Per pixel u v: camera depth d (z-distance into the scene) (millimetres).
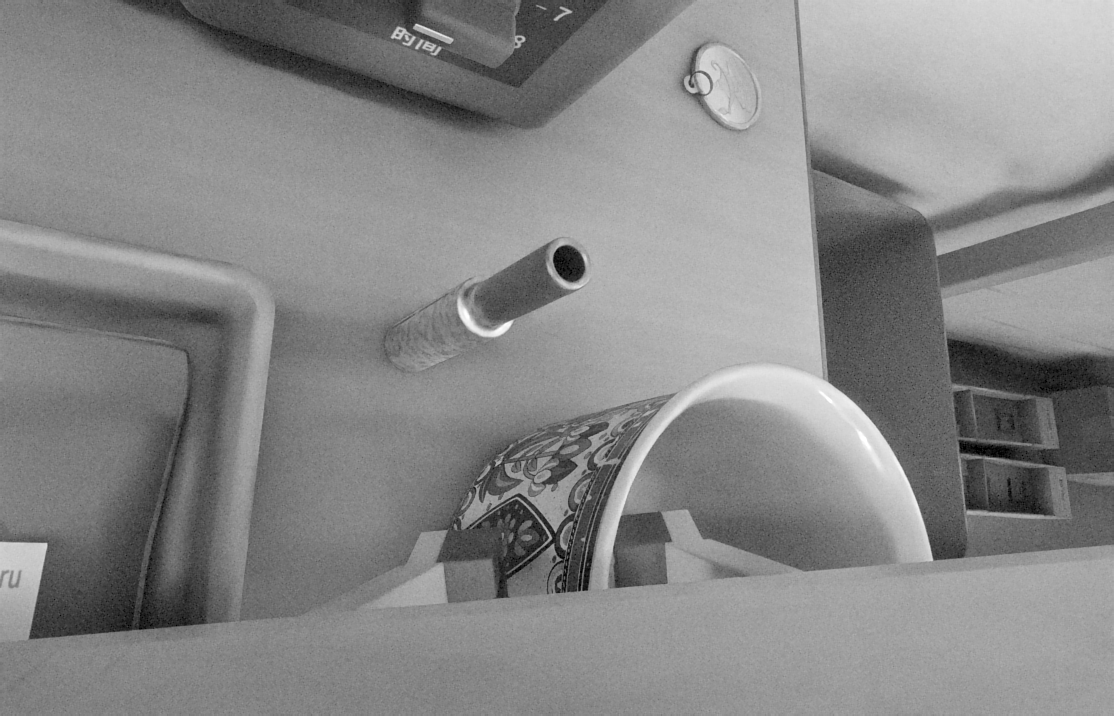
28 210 154
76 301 149
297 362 179
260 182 182
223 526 130
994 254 776
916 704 63
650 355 241
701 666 71
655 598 85
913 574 85
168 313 156
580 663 73
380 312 193
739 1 304
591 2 161
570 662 74
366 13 164
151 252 129
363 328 189
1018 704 62
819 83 570
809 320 289
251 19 167
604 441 142
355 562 177
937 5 484
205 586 137
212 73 181
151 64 173
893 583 83
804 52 532
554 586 129
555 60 181
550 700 68
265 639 83
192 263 133
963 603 78
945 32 510
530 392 213
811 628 76
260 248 179
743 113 289
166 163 171
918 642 72
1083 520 1534
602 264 237
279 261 181
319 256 187
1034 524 1423
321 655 79
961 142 656
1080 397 1446
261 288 138
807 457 172
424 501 190
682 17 282
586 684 70
